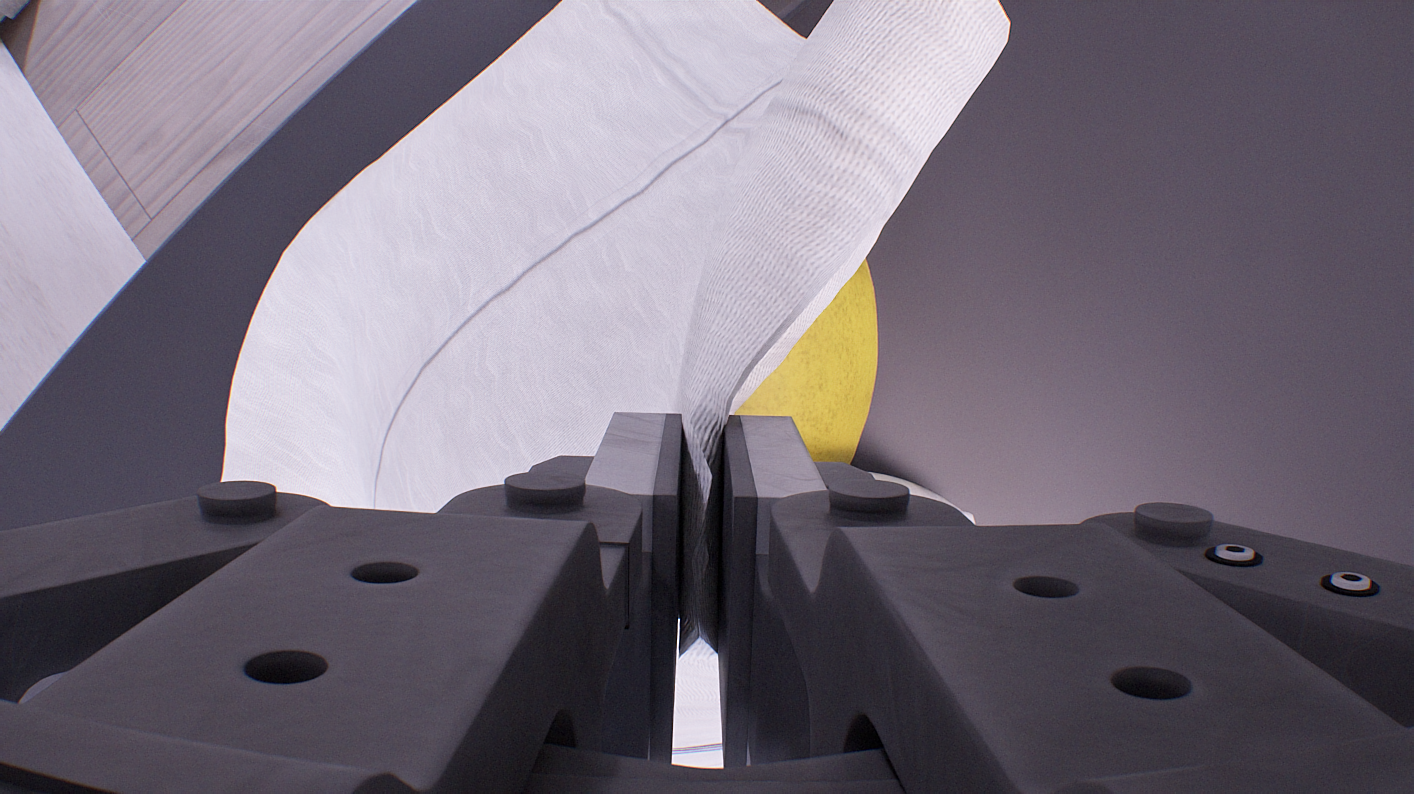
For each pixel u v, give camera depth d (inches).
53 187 37.82
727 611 3.23
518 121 8.98
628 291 6.56
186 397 10.53
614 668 2.57
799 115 4.36
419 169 9.19
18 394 25.39
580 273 7.25
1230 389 11.20
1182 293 11.14
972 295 10.99
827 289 7.95
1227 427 11.21
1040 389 11.06
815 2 10.84
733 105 7.93
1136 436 11.14
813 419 8.35
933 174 10.95
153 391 10.50
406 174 9.30
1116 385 11.11
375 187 9.66
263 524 2.36
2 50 41.56
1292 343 11.24
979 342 11.01
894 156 4.22
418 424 7.39
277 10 43.28
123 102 42.91
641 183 7.81
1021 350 11.04
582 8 9.52
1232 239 11.17
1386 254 11.32
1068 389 11.08
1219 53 11.13
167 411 10.52
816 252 4.09
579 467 3.99
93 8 42.67
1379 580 2.05
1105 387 11.10
